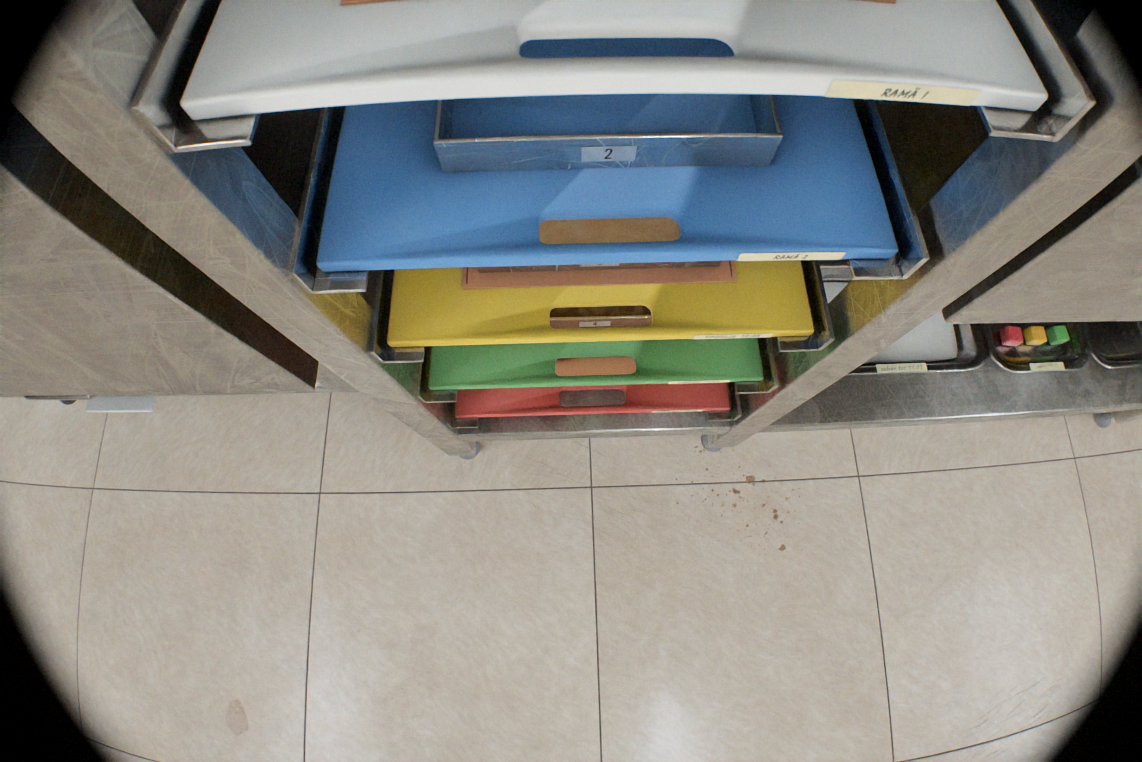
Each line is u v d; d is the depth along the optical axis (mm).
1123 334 723
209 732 692
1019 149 213
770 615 757
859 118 332
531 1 189
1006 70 182
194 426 848
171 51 174
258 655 732
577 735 704
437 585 771
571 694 722
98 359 433
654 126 319
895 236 302
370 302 697
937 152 334
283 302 292
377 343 394
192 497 808
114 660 719
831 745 695
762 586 771
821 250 291
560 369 644
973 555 780
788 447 840
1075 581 760
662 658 739
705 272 419
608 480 823
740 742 699
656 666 735
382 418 855
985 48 186
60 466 820
